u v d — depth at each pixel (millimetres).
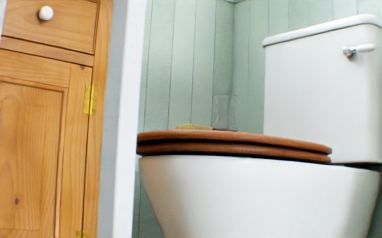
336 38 1362
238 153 1000
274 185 1022
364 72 1281
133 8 591
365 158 1248
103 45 1174
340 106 1328
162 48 1739
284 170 1032
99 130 1150
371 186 1258
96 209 1127
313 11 1674
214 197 995
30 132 1043
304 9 1706
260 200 1016
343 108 1319
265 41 1561
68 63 1112
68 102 1105
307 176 1074
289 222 1071
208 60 1869
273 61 1535
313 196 1100
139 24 598
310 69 1422
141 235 1622
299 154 1057
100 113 1155
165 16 1758
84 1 1150
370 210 1296
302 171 1063
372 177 1257
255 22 1882
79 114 1120
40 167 1051
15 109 1024
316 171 1093
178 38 1787
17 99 1031
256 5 1888
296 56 1467
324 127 1360
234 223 1012
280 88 1501
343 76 1331
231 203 1000
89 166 1126
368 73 1275
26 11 1053
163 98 1725
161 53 1734
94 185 1130
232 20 1969
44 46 1076
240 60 1919
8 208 995
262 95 1811
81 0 1145
